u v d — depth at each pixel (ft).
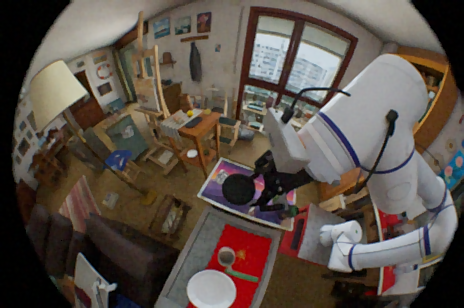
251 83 5.232
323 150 0.339
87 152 2.476
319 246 1.763
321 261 1.492
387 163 0.207
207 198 1.942
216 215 1.995
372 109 0.190
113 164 2.332
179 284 0.949
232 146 5.701
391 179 0.206
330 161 0.330
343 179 3.367
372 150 0.228
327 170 0.353
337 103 0.302
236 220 1.976
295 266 2.464
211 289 1.000
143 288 0.765
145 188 3.704
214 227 1.821
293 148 0.284
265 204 0.662
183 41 4.130
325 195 4.105
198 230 1.728
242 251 1.567
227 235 1.746
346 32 1.720
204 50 4.459
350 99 0.252
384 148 0.184
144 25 3.051
